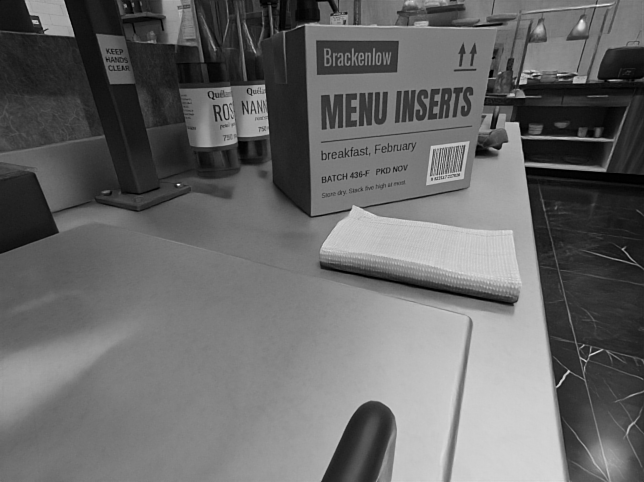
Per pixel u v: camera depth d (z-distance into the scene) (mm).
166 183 503
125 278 234
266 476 116
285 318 191
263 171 590
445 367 156
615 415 1133
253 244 334
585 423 1110
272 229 366
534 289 254
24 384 155
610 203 2855
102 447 127
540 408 165
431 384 148
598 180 3432
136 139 436
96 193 472
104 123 426
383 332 178
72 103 443
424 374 153
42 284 231
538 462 143
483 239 290
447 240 289
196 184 529
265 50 431
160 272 240
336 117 356
